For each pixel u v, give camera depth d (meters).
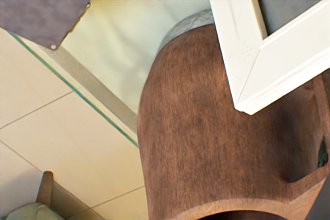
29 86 1.683
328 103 0.403
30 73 1.651
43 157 1.882
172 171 0.421
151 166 0.445
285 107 0.442
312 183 0.383
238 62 0.378
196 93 0.442
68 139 1.825
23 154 1.875
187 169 0.413
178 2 0.513
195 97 0.441
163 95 0.457
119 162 1.890
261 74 0.364
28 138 1.826
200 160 0.412
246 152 0.410
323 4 0.348
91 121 1.770
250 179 0.398
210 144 0.417
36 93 1.700
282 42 0.360
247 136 0.418
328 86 0.415
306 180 0.388
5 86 1.685
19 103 1.728
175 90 0.451
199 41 0.469
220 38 0.395
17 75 1.657
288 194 0.394
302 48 0.349
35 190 1.993
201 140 0.421
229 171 0.401
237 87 0.373
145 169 0.458
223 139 0.417
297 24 0.357
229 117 0.427
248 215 0.499
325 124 0.396
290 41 0.357
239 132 0.419
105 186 1.972
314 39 0.346
